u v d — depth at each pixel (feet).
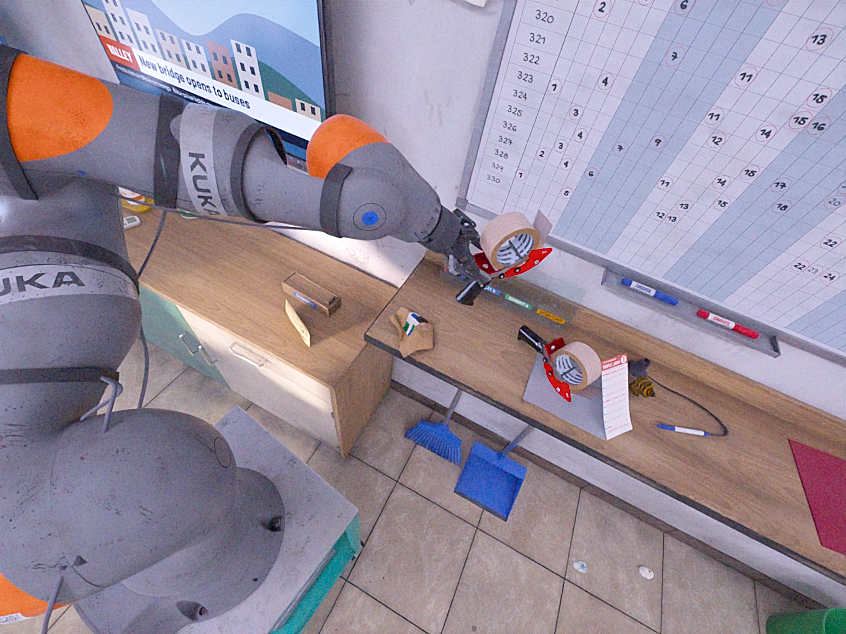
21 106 1.100
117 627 1.525
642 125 2.096
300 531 2.230
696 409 2.976
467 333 3.121
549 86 2.169
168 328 4.708
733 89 1.827
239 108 2.877
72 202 1.395
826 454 2.875
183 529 1.185
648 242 2.539
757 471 2.707
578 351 2.596
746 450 2.805
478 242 2.290
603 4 1.826
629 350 3.271
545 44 2.041
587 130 2.237
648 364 3.007
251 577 1.959
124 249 1.452
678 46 1.810
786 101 1.773
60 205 1.372
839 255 2.101
